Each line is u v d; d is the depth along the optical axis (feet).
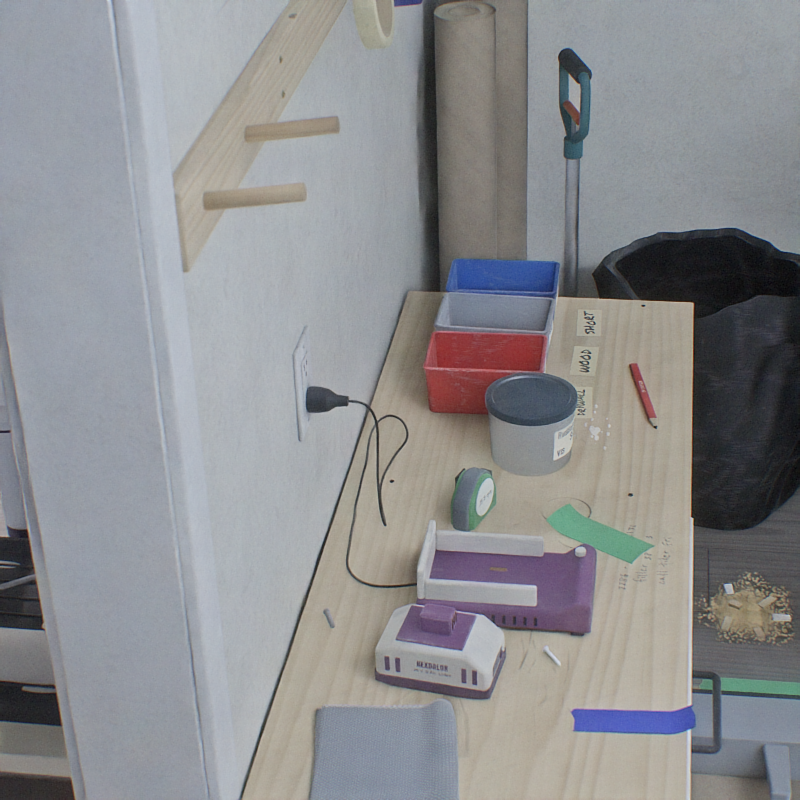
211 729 5.105
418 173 9.061
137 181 4.207
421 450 7.438
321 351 6.684
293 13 5.683
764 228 9.789
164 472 4.626
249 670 5.727
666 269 9.722
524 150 9.378
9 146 4.193
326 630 6.368
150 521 4.719
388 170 8.079
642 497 7.066
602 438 7.475
